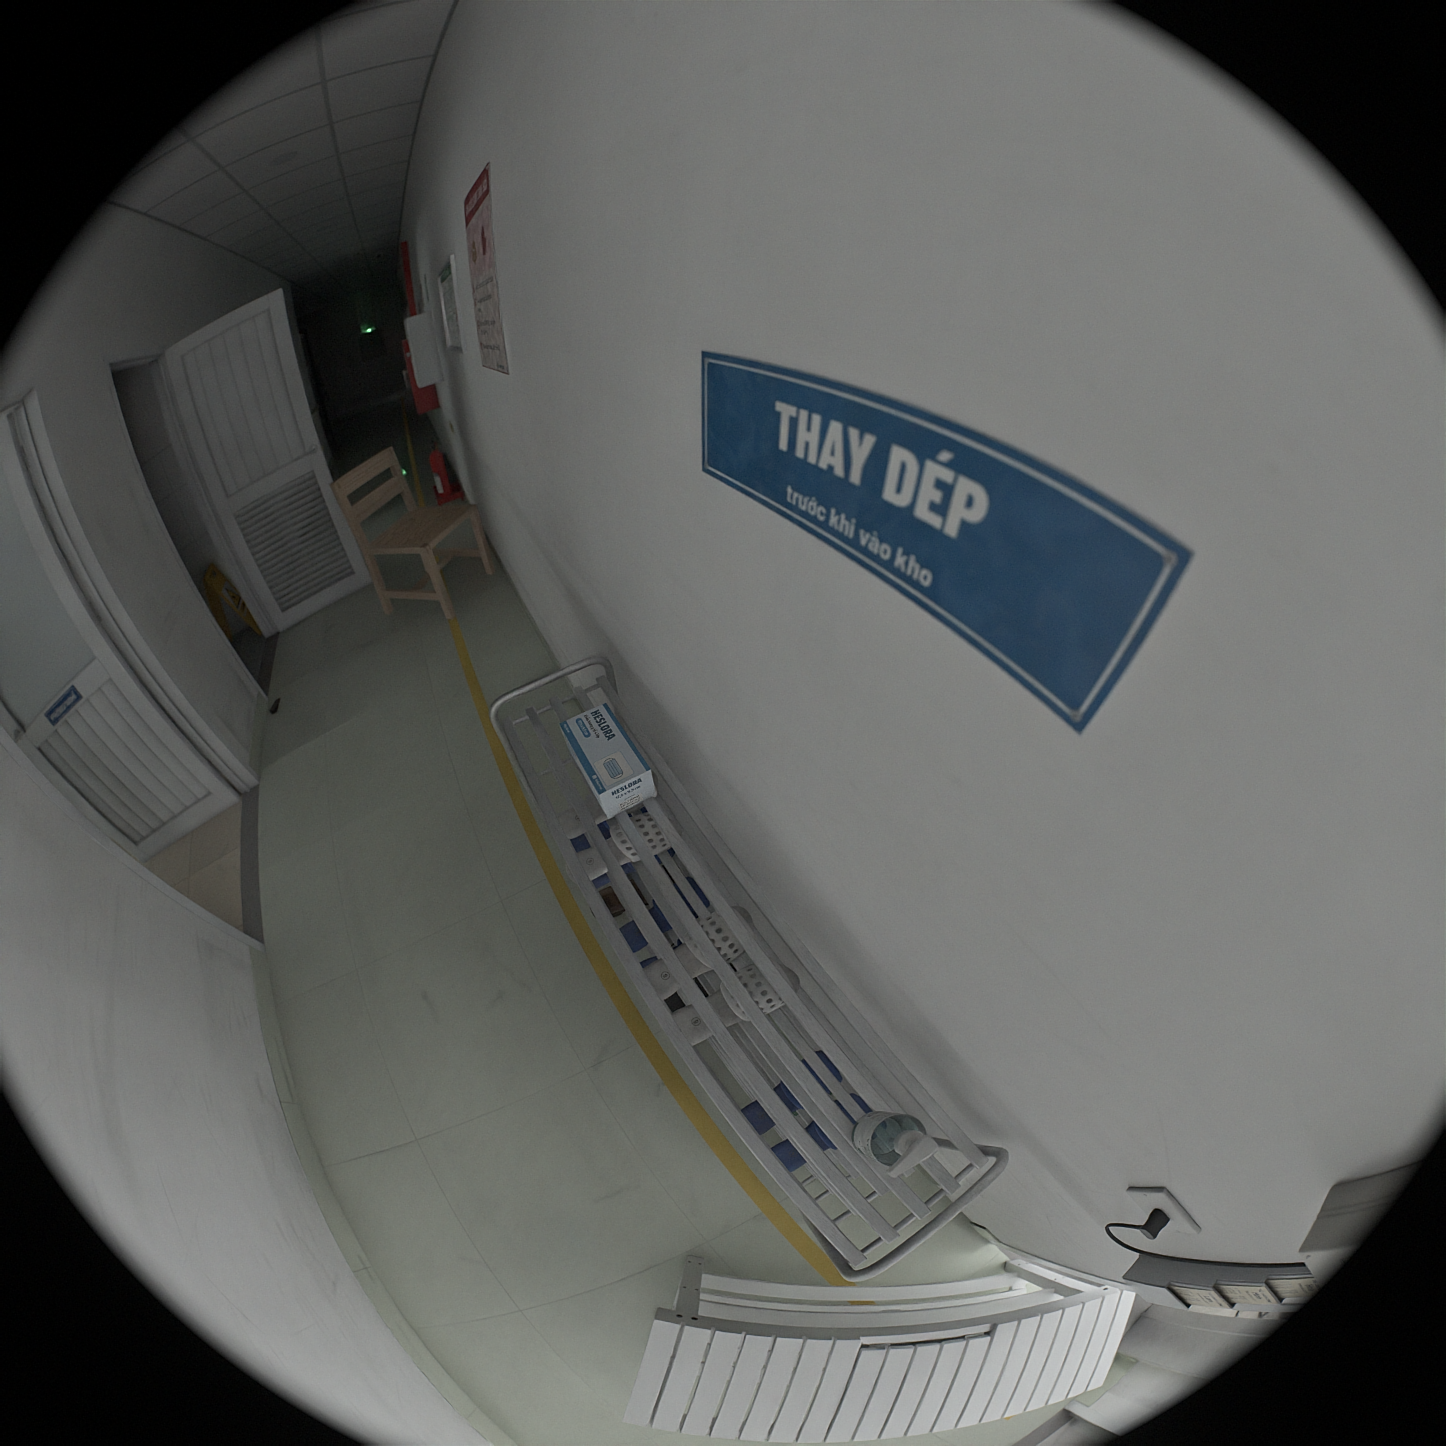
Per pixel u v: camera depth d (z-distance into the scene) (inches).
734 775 30.66
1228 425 4.34
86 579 24.65
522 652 86.57
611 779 32.47
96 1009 11.75
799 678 19.66
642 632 34.17
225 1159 16.09
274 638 91.89
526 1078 42.12
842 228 7.98
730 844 38.08
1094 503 7.31
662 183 10.93
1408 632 2.50
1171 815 8.19
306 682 81.28
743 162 8.27
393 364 306.57
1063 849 11.43
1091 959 11.44
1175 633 6.98
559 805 65.93
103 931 17.24
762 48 4.43
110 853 22.35
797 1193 18.37
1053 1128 15.09
